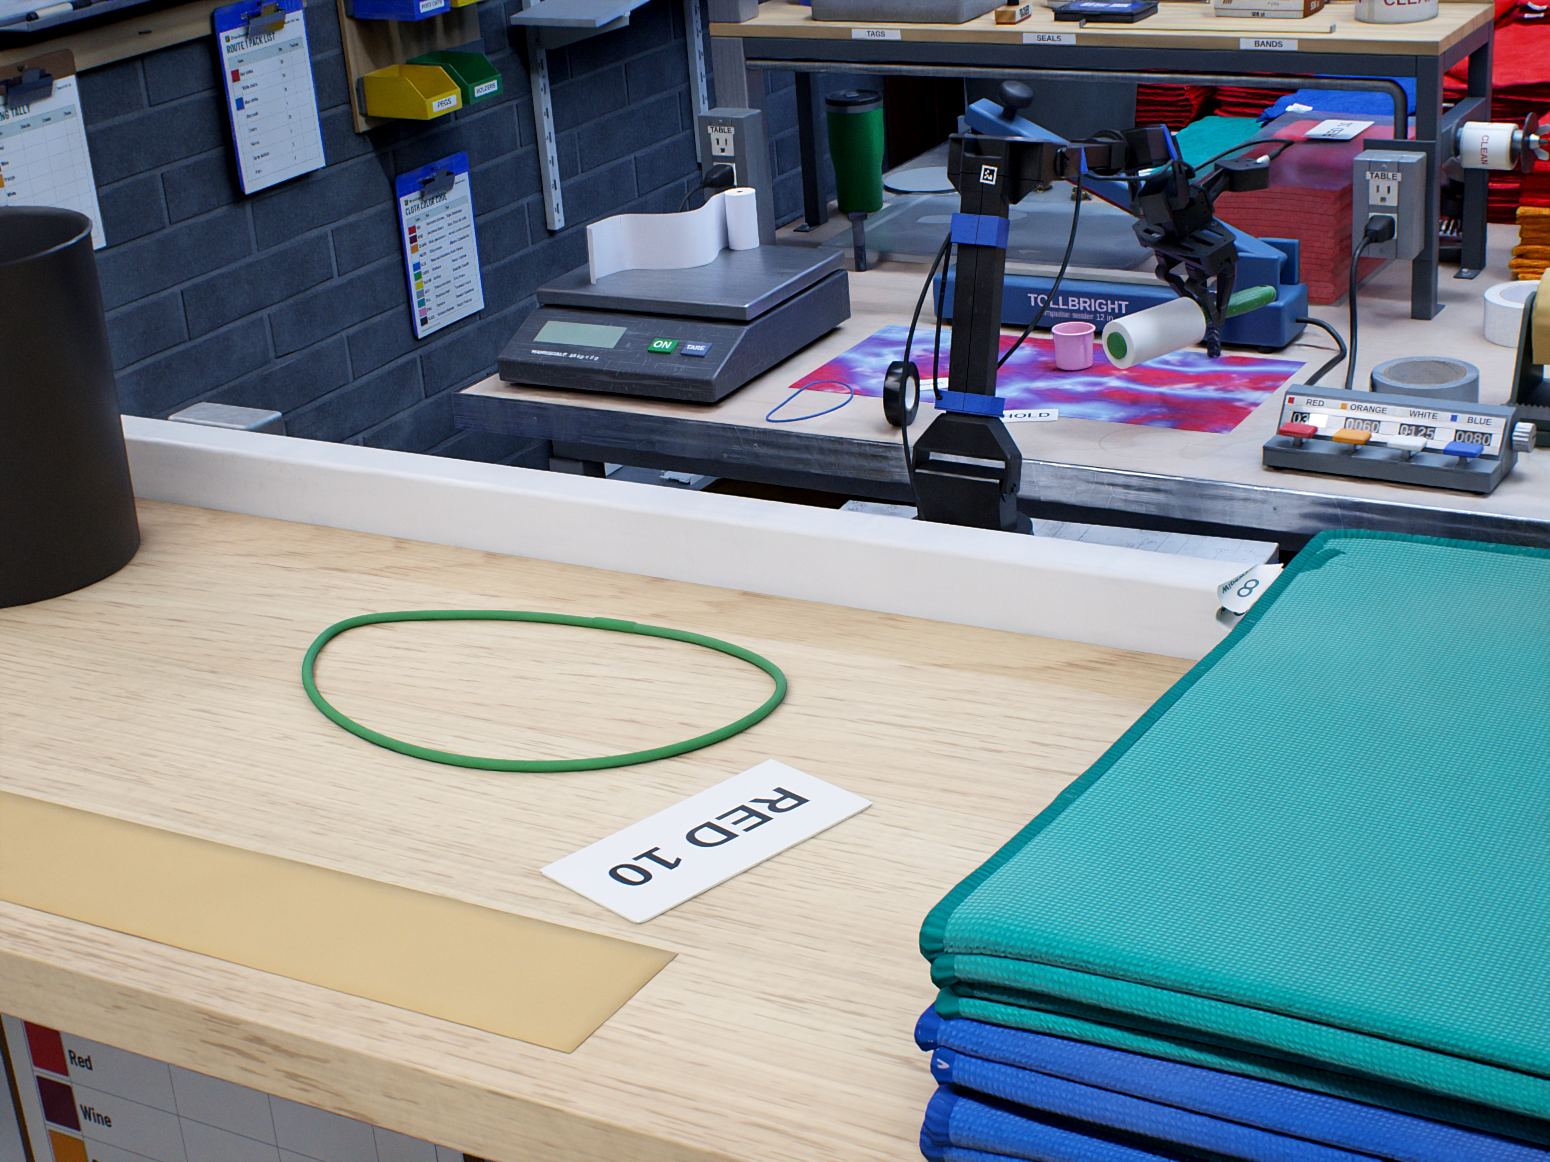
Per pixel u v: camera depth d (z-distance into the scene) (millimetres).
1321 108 3397
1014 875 431
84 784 606
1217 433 2617
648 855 549
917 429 2702
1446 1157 386
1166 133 2489
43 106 3883
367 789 592
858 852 545
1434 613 527
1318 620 529
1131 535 2502
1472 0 2986
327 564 731
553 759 599
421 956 517
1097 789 460
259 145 4322
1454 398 2569
